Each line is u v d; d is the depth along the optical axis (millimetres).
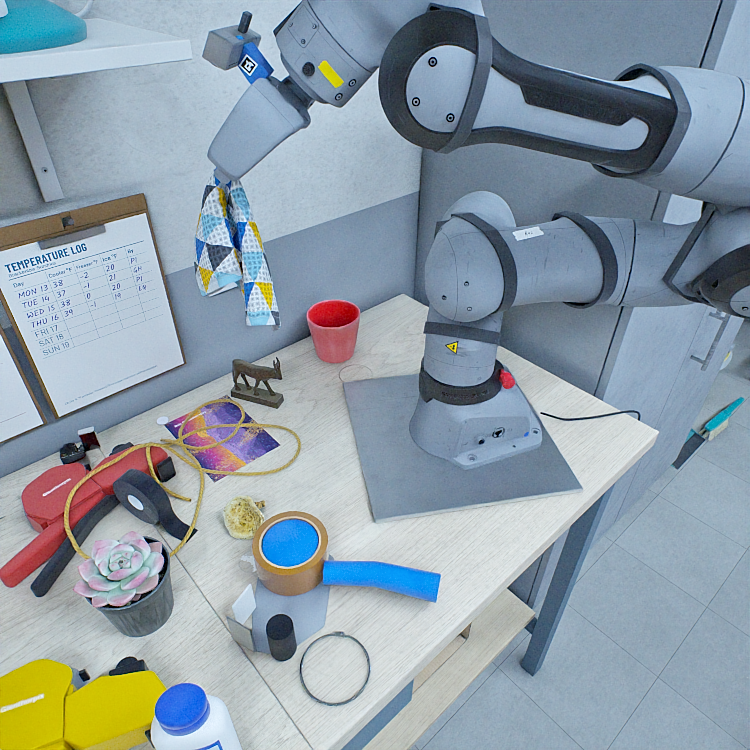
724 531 1906
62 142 742
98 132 765
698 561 1814
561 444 961
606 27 824
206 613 719
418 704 1279
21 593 740
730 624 1648
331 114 999
